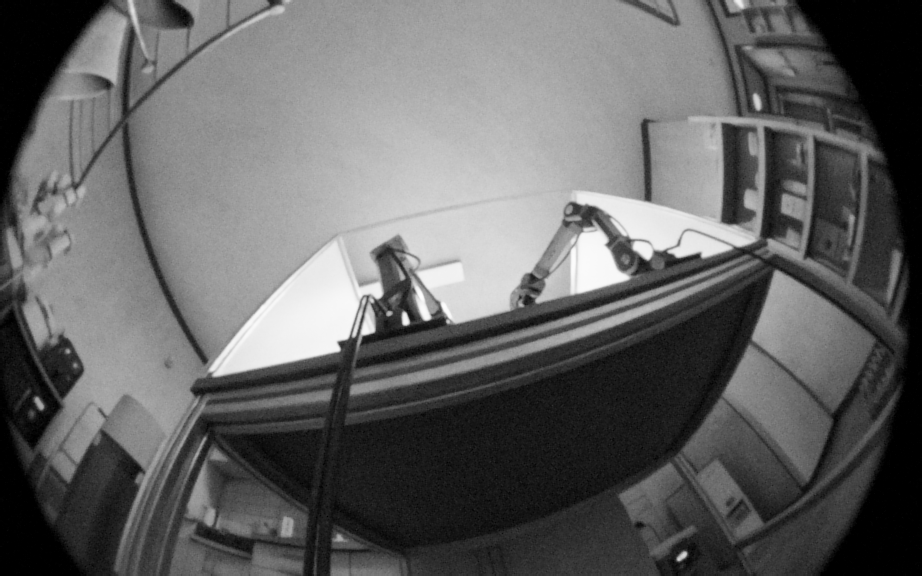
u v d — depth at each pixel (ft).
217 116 3.258
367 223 5.228
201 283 4.902
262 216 4.649
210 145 3.529
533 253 6.180
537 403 1.117
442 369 0.780
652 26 3.135
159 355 4.025
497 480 1.464
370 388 0.752
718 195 2.927
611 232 1.748
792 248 1.875
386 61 3.667
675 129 3.931
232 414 0.706
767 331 2.797
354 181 4.775
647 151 5.151
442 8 3.135
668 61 3.761
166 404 3.815
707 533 1.674
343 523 1.446
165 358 4.229
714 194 3.621
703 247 1.867
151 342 3.817
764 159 1.609
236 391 0.802
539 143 4.956
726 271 0.948
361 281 5.790
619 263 1.565
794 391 1.689
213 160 3.723
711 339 1.312
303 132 4.059
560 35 3.617
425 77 3.978
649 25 3.135
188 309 5.085
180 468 0.476
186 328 5.244
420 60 3.767
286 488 1.048
